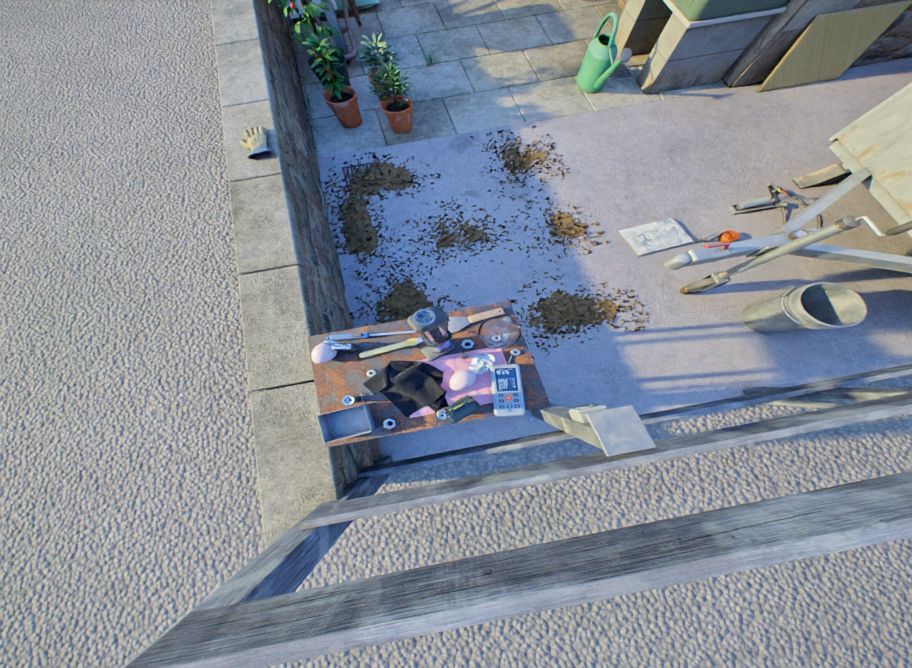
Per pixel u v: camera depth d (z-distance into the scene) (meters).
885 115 1.043
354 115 1.823
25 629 1.182
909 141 1.012
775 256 1.033
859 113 1.798
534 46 2.075
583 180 1.723
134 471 1.344
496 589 0.336
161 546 1.252
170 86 2.094
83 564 1.242
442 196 1.724
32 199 1.834
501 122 1.877
